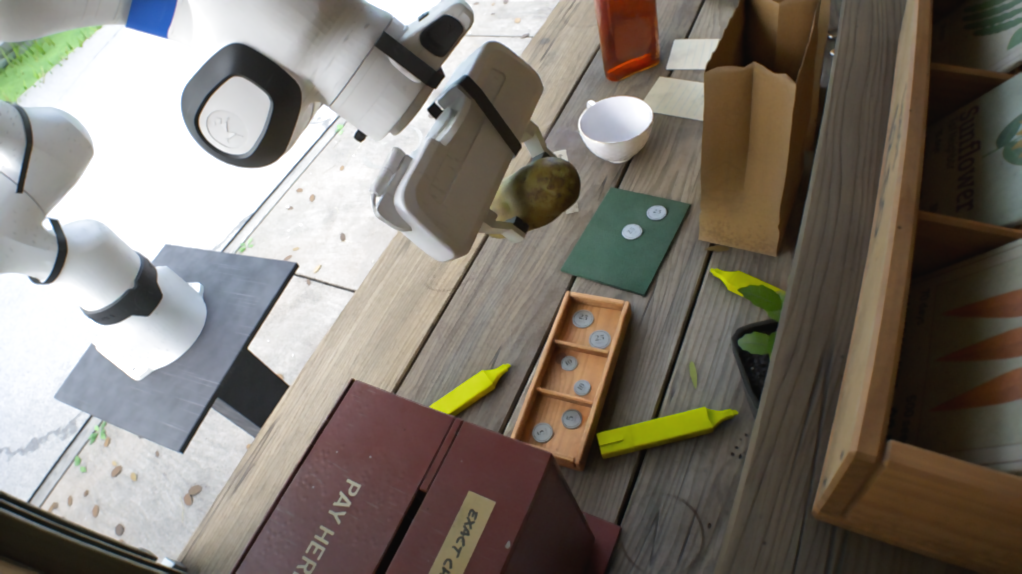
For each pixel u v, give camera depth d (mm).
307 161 2561
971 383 160
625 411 582
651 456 549
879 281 173
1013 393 146
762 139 552
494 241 774
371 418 400
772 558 182
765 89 508
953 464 132
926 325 189
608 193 770
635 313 650
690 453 541
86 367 928
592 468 555
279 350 1908
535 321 678
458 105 476
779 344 227
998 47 232
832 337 223
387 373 684
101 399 873
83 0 434
